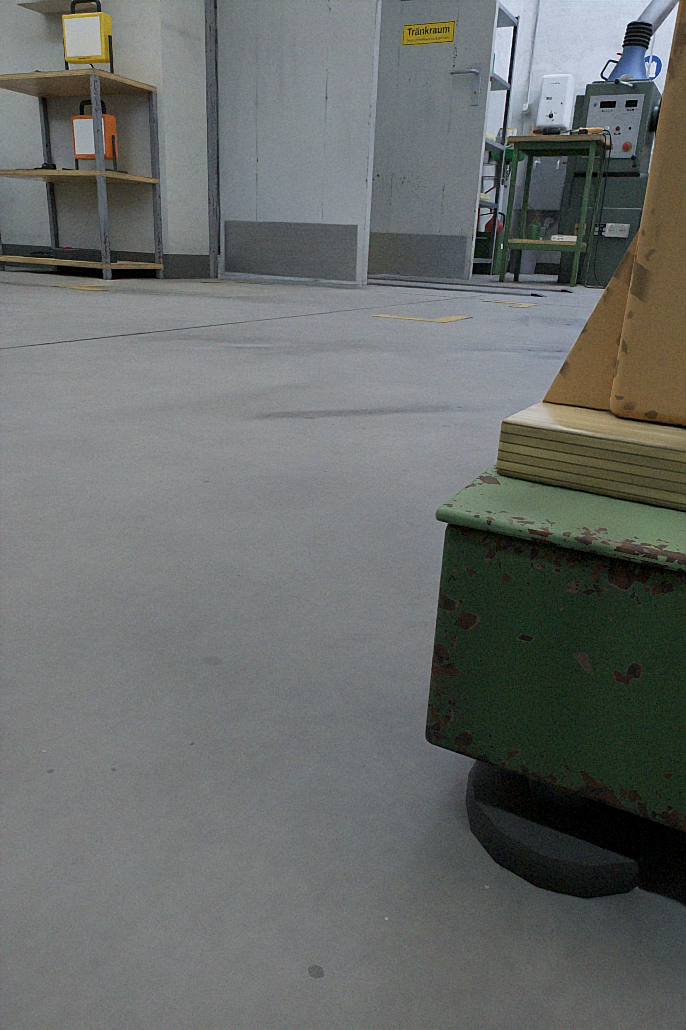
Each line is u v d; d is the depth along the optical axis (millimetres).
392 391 931
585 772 199
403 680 310
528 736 204
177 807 235
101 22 2690
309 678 308
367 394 904
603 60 6193
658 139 200
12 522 456
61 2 2879
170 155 3000
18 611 350
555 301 2916
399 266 4450
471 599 200
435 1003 178
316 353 1222
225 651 325
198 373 989
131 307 1840
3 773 246
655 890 213
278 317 1775
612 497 211
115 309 1771
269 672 311
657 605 177
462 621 203
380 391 927
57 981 179
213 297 2282
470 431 744
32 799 235
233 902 202
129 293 2273
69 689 292
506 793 230
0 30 3167
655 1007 180
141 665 311
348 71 2884
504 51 6143
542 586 189
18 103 3236
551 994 181
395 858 219
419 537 464
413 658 327
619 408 223
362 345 1349
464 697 210
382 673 314
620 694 188
